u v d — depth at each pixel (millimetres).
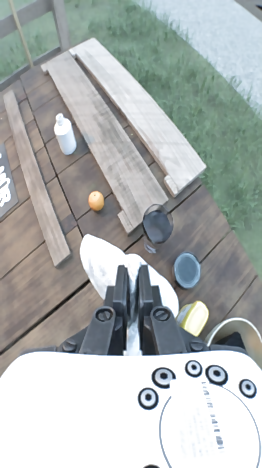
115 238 587
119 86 757
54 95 772
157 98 1882
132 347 142
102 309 96
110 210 613
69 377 52
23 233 583
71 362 58
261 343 394
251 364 54
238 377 50
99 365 58
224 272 564
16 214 601
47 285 539
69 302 529
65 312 520
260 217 1553
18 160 667
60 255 547
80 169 656
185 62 2140
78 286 542
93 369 56
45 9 967
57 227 572
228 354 60
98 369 56
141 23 2476
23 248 568
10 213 604
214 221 613
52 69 800
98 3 2864
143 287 108
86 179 645
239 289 549
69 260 563
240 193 1658
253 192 1582
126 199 601
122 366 58
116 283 112
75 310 523
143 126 691
